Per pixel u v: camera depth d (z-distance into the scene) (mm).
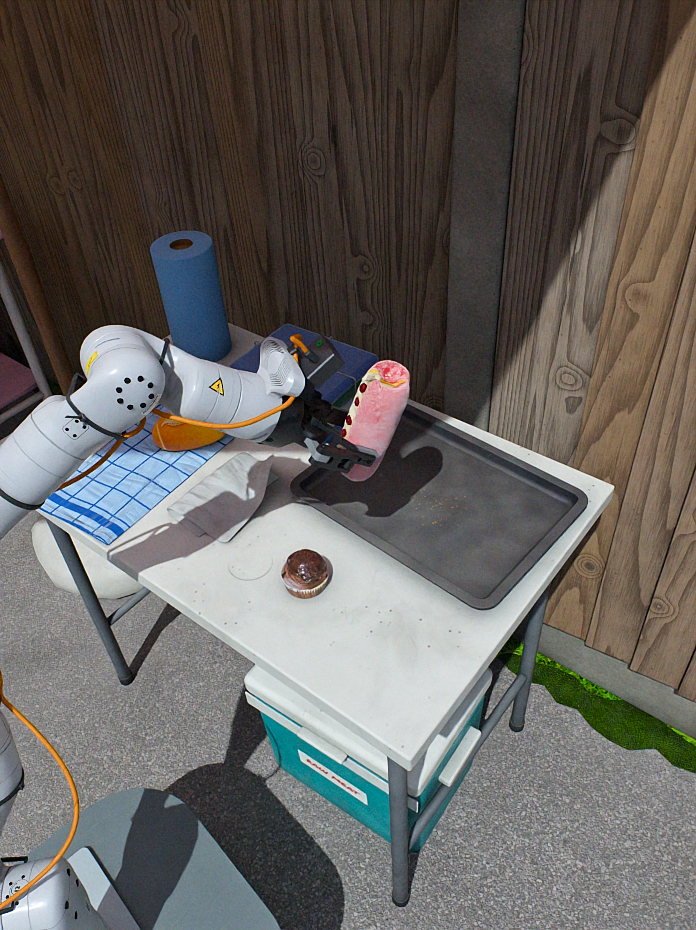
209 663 1860
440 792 1383
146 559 1153
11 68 1781
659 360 1178
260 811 1595
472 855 1513
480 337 1351
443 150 1204
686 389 1171
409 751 915
